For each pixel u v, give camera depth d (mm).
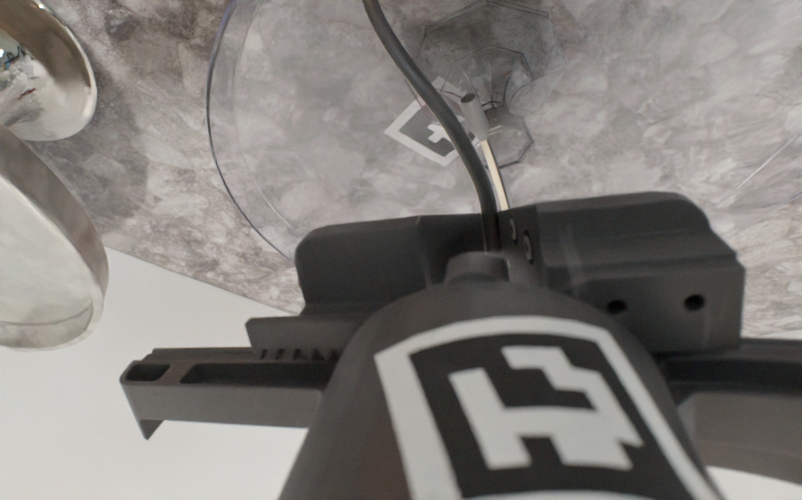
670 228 84
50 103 395
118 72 384
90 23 351
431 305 73
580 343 61
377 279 107
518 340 60
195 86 387
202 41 354
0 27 341
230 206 499
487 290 73
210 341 591
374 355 68
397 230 101
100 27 353
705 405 74
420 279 103
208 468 520
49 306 363
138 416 119
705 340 76
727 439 75
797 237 441
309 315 103
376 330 76
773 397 70
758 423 72
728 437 75
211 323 603
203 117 411
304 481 53
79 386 496
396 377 59
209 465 522
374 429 53
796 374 77
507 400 50
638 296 77
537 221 97
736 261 72
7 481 423
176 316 585
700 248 76
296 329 102
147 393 115
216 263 588
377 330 75
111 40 361
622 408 51
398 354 64
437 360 59
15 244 298
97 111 418
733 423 74
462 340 61
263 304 654
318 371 107
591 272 81
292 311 662
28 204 227
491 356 57
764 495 538
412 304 76
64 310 365
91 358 515
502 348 59
